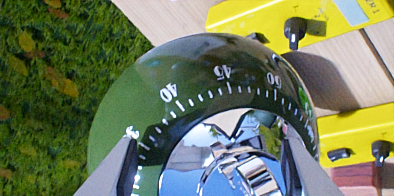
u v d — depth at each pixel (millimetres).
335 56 611
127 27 1801
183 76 201
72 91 2084
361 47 594
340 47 599
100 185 159
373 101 655
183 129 194
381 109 649
